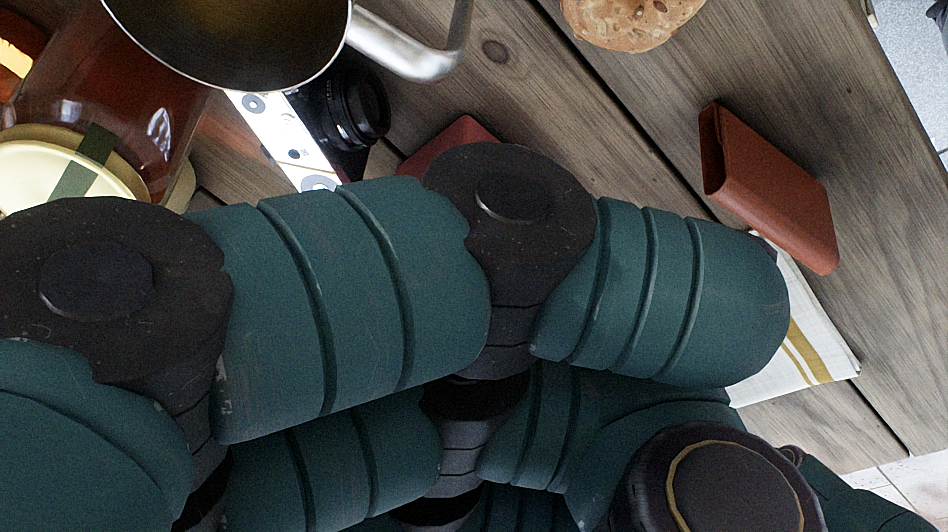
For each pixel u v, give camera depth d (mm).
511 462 149
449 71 376
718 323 123
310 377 103
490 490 178
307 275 102
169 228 99
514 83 556
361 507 138
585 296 120
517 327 123
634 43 494
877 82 536
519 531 177
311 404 106
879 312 713
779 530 132
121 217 99
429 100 572
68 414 83
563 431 148
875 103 549
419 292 108
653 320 122
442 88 564
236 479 124
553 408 148
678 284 122
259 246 101
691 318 123
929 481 2557
